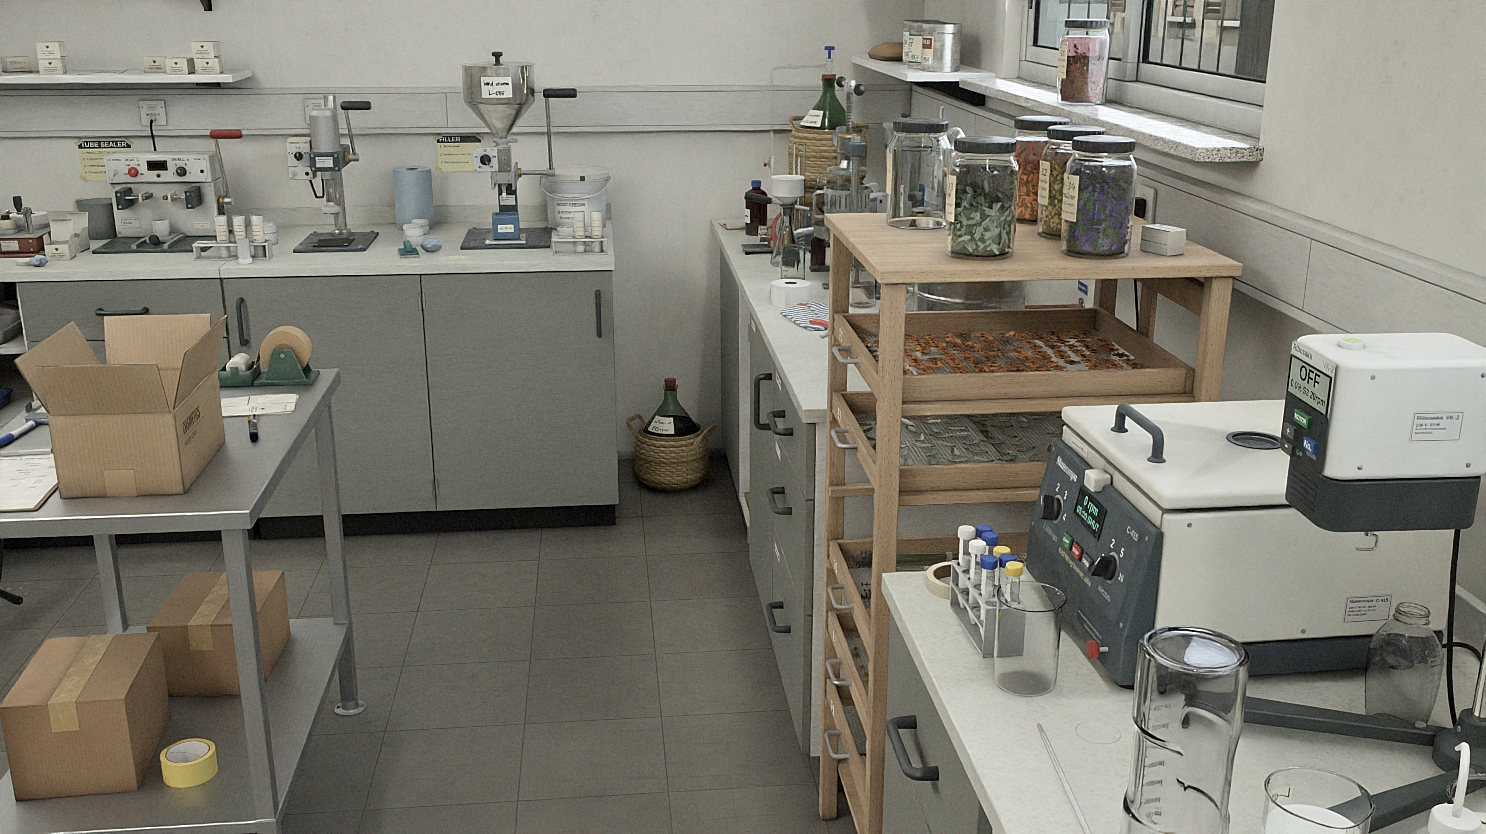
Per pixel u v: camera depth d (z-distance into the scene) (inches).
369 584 162.97
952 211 87.30
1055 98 130.23
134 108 181.76
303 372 123.87
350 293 164.74
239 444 106.50
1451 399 52.11
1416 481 53.23
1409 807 55.46
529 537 176.59
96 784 104.31
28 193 185.17
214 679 118.33
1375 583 66.45
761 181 195.31
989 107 160.03
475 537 176.55
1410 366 51.64
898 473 88.41
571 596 159.98
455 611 156.16
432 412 170.14
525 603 158.18
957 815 66.08
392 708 135.62
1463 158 73.07
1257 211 92.32
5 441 105.95
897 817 80.23
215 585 124.17
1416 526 53.77
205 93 182.16
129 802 103.60
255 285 163.26
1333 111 85.80
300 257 167.76
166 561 169.15
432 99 185.49
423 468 172.13
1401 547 66.05
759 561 149.03
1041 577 76.49
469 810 119.19
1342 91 84.70
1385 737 61.21
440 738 130.34
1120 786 59.26
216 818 101.68
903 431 112.09
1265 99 94.46
